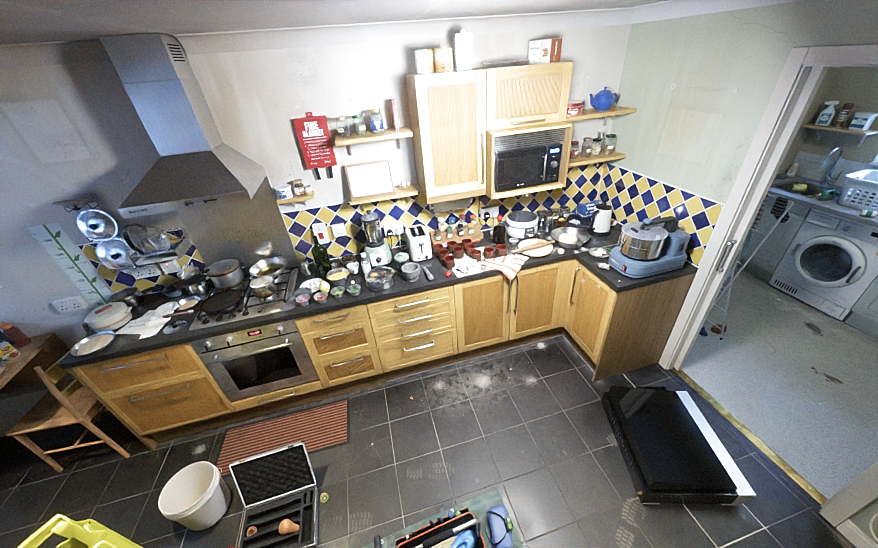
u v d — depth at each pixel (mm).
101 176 1927
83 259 2123
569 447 2142
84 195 1952
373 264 2376
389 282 2178
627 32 2299
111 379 1951
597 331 2363
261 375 2231
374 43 1947
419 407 2461
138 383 2016
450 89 1888
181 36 1664
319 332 2175
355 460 2166
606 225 2548
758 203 1808
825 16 1383
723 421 2216
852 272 2669
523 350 2858
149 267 2217
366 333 2285
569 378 2585
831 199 2881
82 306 2238
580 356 2753
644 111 2317
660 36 2094
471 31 2040
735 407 2292
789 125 1609
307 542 1764
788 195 3010
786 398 2322
